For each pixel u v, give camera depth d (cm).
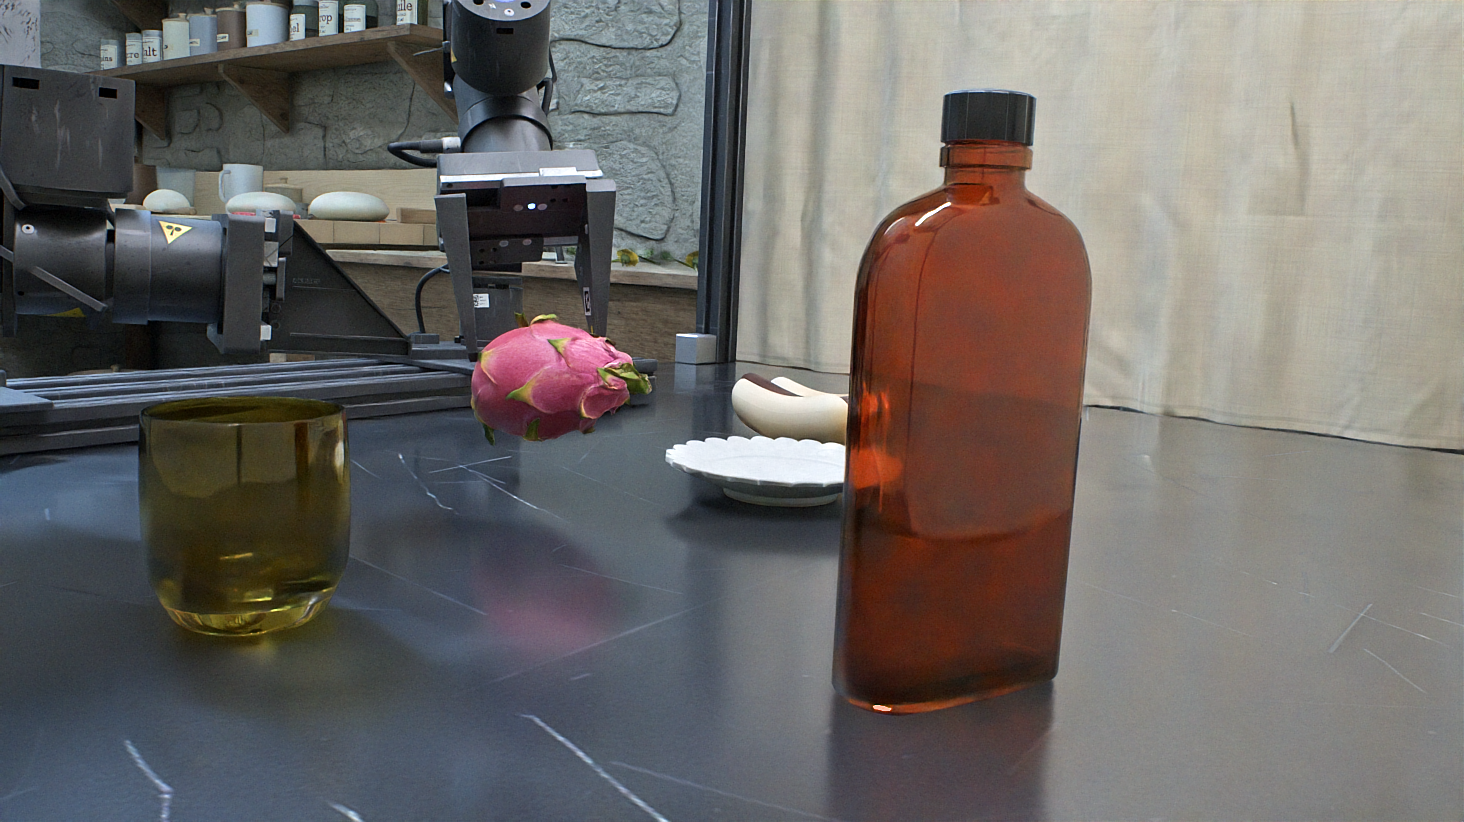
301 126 342.3
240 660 42.8
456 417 100.1
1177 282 120.0
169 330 408.1
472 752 36.3
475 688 41.4
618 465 82.6
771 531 65.8
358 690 40.7
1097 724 40.6
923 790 35.1
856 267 146.3
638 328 182.9
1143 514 74.3
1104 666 46.4
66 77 56.4
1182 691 44.0
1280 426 116.3
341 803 32.6
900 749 37.9
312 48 292.1
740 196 152.0
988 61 131.5
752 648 46.8
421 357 109.6
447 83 82.7
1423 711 42.8
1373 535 71.1
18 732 35.8
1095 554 63.8
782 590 54.8
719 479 69.4
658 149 255.8
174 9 387.0
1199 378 121.3
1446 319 106.3
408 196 306.9
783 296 152.3
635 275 177.5
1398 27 105.9
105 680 40.2
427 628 47.3
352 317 67.2
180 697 39.2
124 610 47.5
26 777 32.9
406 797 33.2
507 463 81.5
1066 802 34.7
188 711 38.1
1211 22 116.3
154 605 48.3
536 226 76.0
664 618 50.0
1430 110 105.0
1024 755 37.9
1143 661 47.2
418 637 46.2
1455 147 104.3
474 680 42.1
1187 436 108.1
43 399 76.9
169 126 396.1
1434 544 69.4
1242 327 116.3
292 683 41.0
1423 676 46.5
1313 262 113.3
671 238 255.6
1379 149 108.0
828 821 33.0
